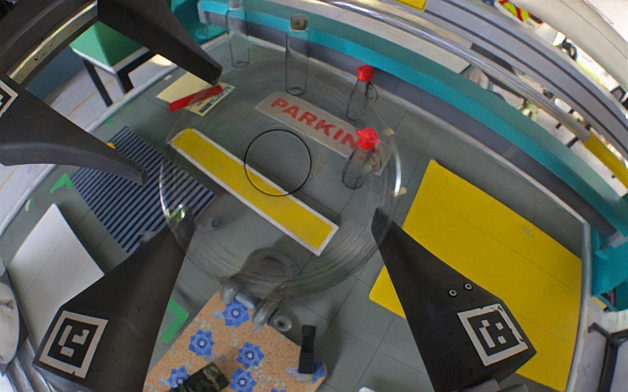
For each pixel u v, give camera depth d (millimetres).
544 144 482
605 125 351
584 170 468
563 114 346
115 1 84
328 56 656
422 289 79
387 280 475
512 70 978
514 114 519
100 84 1090
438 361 63
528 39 361
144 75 2082
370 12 427
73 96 1886
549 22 358
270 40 716
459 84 539
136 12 90
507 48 402
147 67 2154
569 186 499
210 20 756
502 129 517
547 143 487
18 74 57
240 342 390
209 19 778
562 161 464
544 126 2466
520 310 459
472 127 575
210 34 833
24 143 55
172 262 89
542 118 2556
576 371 378
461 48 389
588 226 617
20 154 57
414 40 2972
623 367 879
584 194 467
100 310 53
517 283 493
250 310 420
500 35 392
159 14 97
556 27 355
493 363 51
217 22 750
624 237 431
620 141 340
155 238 86
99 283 62
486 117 522
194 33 828
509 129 505
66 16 71
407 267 90
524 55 389
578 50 3018
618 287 1287
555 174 496
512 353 53
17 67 55
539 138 490
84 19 82
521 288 487
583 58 3123
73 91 1927
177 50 108
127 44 730
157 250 81
